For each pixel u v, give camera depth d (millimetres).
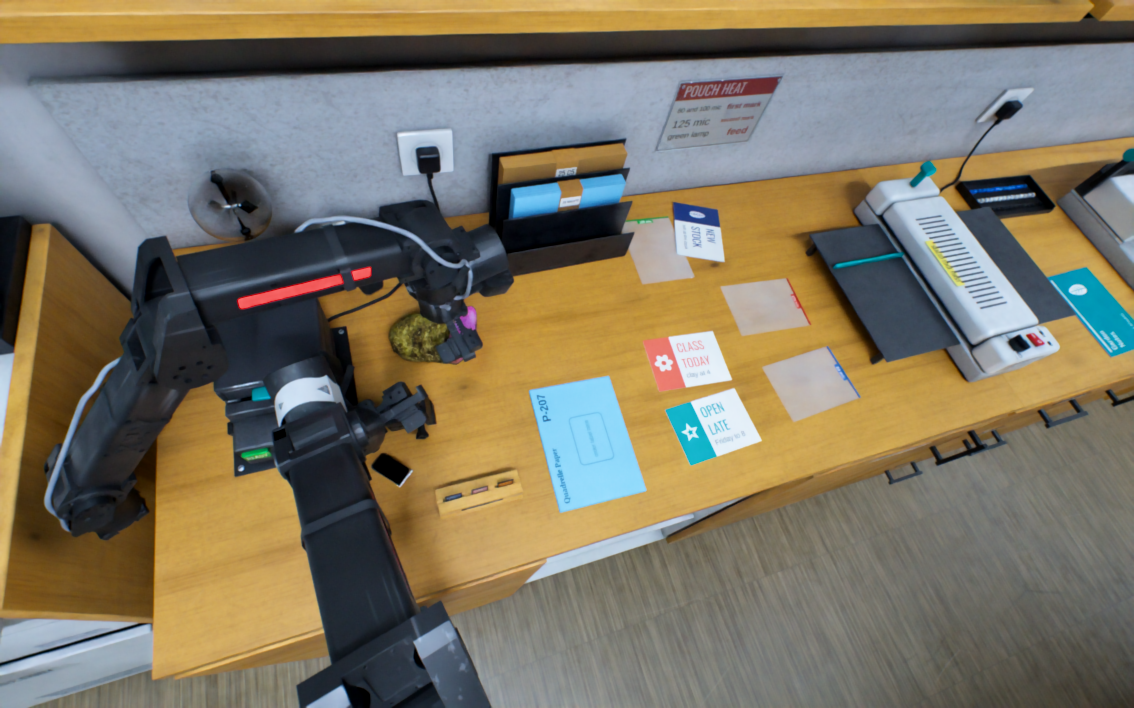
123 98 653
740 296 1035
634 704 1465
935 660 1656
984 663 1678
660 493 824
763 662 1570
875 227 1127
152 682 1313
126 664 1062
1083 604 1827
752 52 897
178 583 665
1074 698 1675
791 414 930
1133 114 1458
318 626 668
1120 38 1170
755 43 886
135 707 1286
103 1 386
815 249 1096
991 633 1726
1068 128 1418
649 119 942
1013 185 1337
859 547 1786
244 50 661
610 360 919
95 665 957
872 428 945
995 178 1322
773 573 1697
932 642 1681
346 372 616
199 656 634
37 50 597
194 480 722
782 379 961
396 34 454
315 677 293
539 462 814
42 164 709
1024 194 1326
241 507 716
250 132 740
